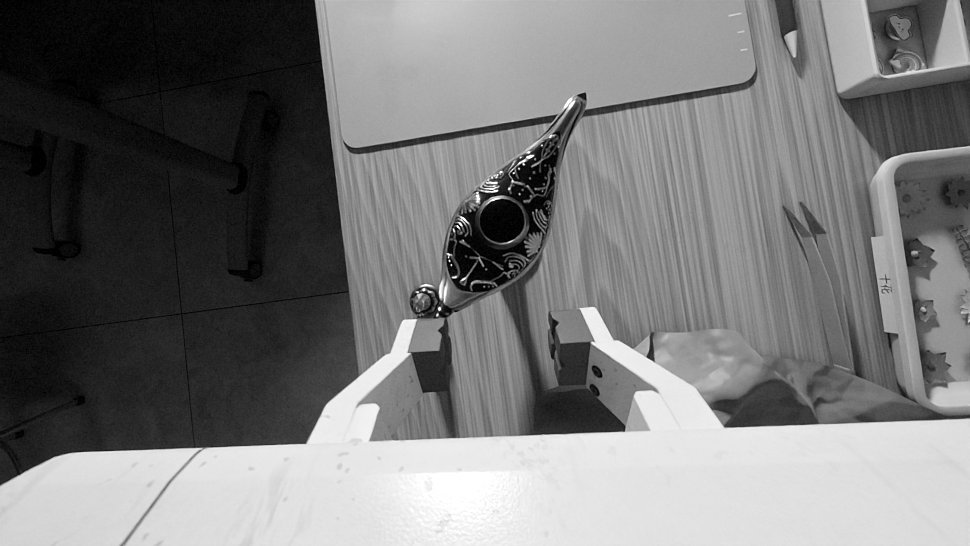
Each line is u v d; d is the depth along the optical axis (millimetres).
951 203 186
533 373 208
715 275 201
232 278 1037
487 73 214
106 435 1057
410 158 219
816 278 189
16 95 479
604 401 85
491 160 214
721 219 201
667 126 206
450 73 217
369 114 220
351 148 222
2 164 899
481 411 210
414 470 50
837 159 197
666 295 203
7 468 1083
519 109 212
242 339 1028
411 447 54
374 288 218
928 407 175
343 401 73
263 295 1027
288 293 1020
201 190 1055
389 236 218
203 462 56
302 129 1032
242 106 1051
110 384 1061
